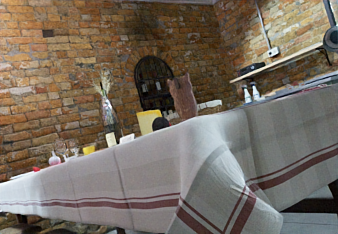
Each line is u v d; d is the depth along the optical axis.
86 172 0.837
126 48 3.874
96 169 0.782
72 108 3.323
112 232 3.223
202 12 4.793
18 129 2.985
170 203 0.569
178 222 0.427
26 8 3.266
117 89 3.682
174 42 4.334
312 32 3.835
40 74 3.208
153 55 4.099
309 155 0.630
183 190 0.436
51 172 1.098
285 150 0.590
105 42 3.727
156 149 0.562
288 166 0.585
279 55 4.222
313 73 3.906
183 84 0.928
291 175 0.585
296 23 3.966
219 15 4.890
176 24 4.434
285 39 4.112
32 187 1.350
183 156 0.466
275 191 0.557
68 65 3.407
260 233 0.414
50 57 3.315
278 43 4.201
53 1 3.450
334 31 1.261
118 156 0.679
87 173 0.833
